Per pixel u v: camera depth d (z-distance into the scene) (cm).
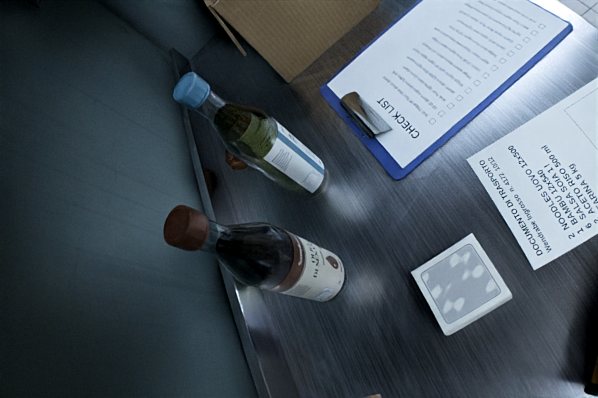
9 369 19.5
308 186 45.6
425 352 34.6
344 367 39.0
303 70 59.2
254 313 44.1
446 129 40.8
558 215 31.0
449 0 46.2
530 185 33.5
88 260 31.6
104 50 58.3
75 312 27.1
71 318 26.4
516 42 38.5
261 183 56.1
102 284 31.4
